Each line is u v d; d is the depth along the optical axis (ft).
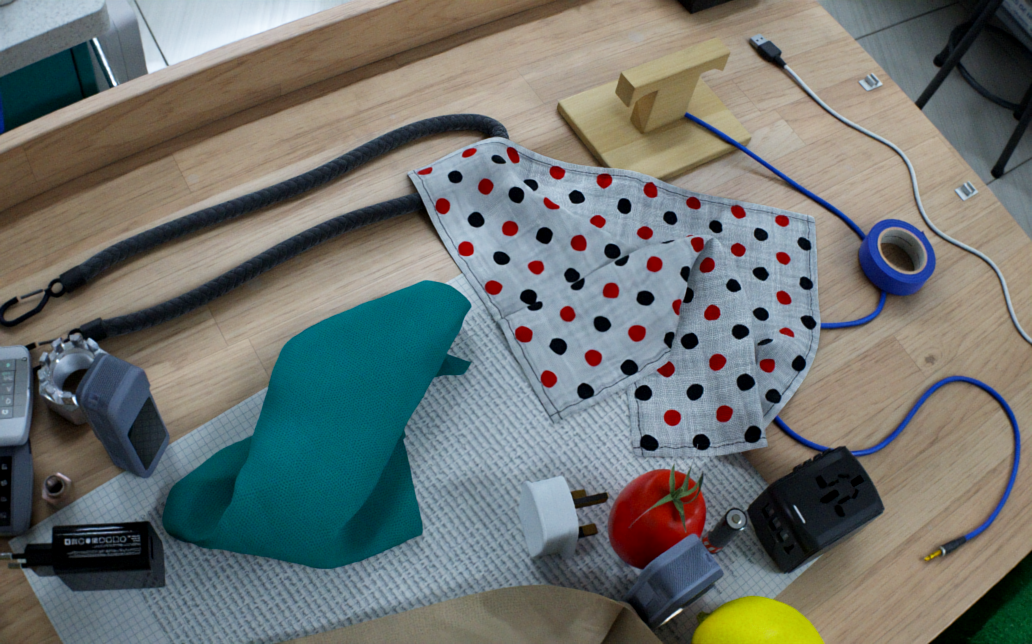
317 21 2.359
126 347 2.088
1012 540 2.105
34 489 1.900
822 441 2.179
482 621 1.851
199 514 1.877
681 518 1.796
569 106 2.533
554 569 1.965
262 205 2.285
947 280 2.455
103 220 2.239
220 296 2.179
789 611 1.776
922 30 7.381
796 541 1.894
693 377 2.201
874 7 7.427
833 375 2.269
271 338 2.143
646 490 1.829
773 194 2.516
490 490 2.033
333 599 1.880
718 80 2.696
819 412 2.215
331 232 2.259
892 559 2.054
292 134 2.425
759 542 2.042
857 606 1.992
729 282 2.243
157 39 6.348
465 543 1.970
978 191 2.630
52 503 1.865
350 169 2.373
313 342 2.045
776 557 1.987
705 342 2.214
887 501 2.122
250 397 2.068
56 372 1.974
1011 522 2.128
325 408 1.954
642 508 1.818
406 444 2.060
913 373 2.299
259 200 2.275
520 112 2.546
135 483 1.940
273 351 2.129
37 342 2.064
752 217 2.464
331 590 1.888
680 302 2.247
